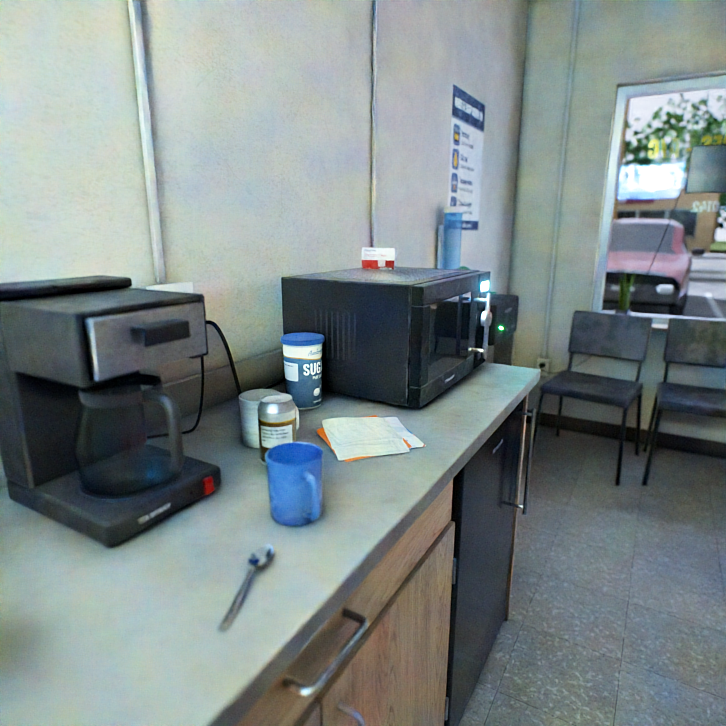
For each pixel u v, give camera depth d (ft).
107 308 2.055
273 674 1.682
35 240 2.759
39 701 1.500
